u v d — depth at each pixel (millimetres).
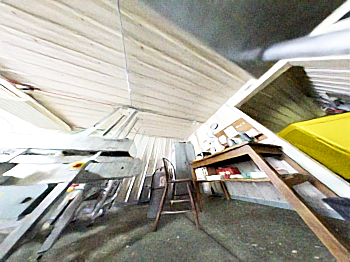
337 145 997
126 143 892
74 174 533
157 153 2611
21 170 599
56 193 456
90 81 1350
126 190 1705
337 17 822
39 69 1174
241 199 1197
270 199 947
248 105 2162
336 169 1119
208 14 160
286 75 1530
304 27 186
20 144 593
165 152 2766
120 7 806
